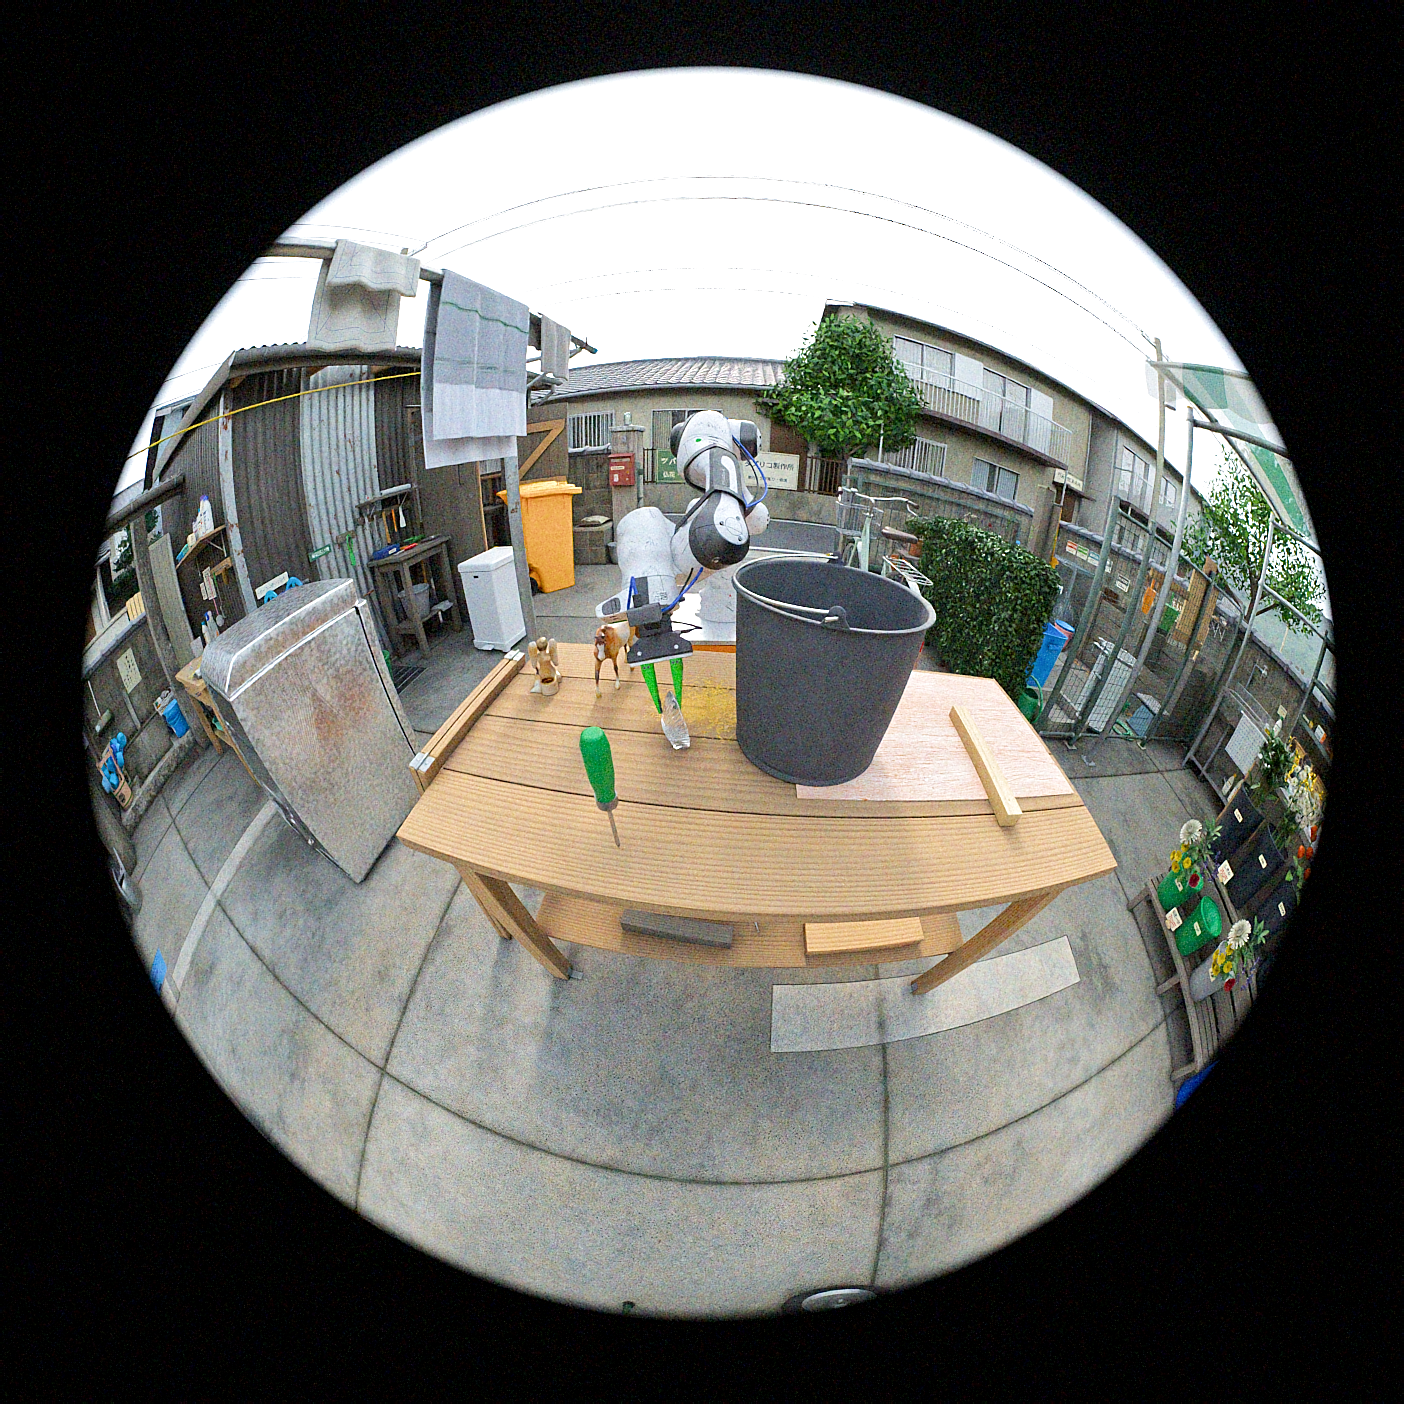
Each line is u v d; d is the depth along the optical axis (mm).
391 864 1082
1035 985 731
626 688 784
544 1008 795
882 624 624
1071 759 1672
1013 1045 581
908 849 473
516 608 2487
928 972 796
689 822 518
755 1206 319
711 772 599
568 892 426
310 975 579
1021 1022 639
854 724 495
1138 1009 423
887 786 572
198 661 922
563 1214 241
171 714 894
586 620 2923
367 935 814
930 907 395
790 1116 562
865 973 917
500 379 560
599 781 382
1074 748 1736
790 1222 258
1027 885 392
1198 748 1469
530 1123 481
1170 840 1001
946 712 744
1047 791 537
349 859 911
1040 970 771
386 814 1128
